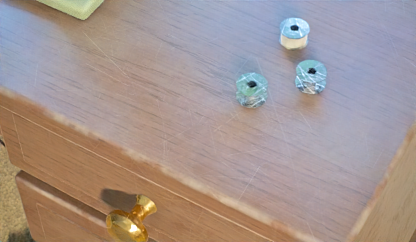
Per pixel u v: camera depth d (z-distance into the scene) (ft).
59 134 1.946
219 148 1.845
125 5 2.126
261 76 1.921
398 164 1.831
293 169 1.808
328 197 1.762
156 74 1.981
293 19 2.033
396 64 1.990
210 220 1.969
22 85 1.966
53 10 2.119
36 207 2.450
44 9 2.122
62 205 2.350
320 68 1.934
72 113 1.912
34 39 2.058
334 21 2.081
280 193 1.771
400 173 2.168
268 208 1.748
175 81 1.966
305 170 1.806
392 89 1.943
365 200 1.756
